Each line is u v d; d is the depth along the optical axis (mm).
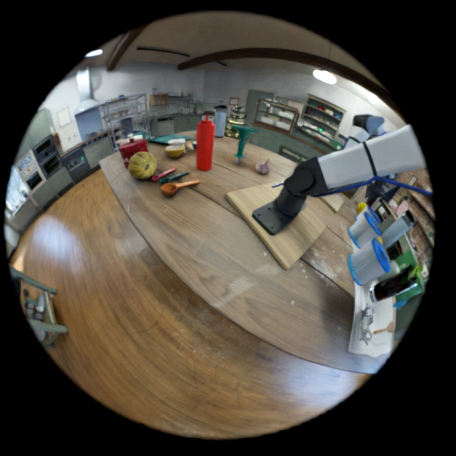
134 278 812
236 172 407
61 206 1128
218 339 623
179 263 190
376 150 52
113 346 401
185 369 437
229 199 293
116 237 1013
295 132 1258
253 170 439
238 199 289
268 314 149
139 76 1242
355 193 2205
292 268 202
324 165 134
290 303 160
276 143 1560
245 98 2584
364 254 165
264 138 1624
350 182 113
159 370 389
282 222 244
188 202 283
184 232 229
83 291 582
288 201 234
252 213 253
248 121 3163
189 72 2034
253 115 2916
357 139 193
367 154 67
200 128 276
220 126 682
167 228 230
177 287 838
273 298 166
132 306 667
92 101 800
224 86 2548
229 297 165
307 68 781
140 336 535
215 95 2968
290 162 624
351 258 210
